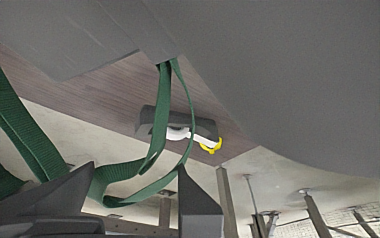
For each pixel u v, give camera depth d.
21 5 0.062
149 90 0.398
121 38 0.069
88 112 0.438
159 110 0.143
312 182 2.074
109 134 1.443
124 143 1.524
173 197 2.259
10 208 0.112
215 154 0.568
